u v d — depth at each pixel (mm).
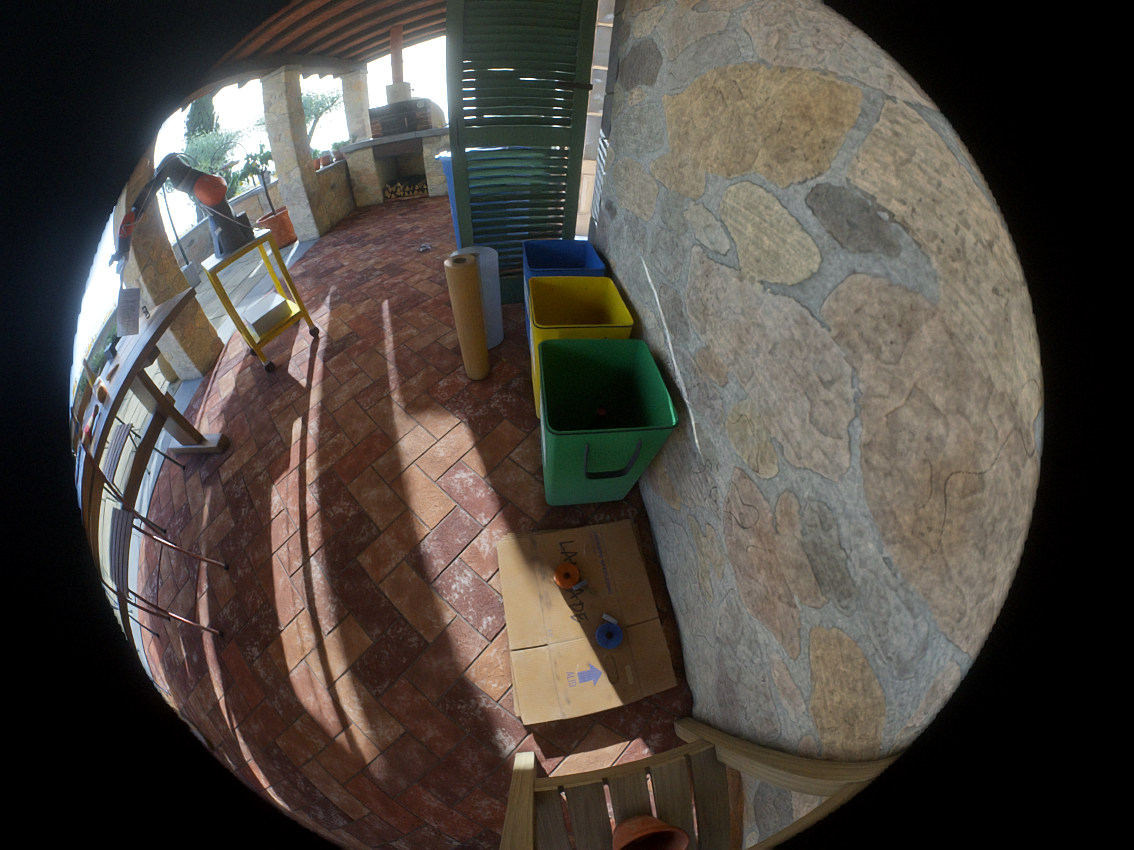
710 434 699
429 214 3141
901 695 127
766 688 418
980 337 118
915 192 150
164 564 637
